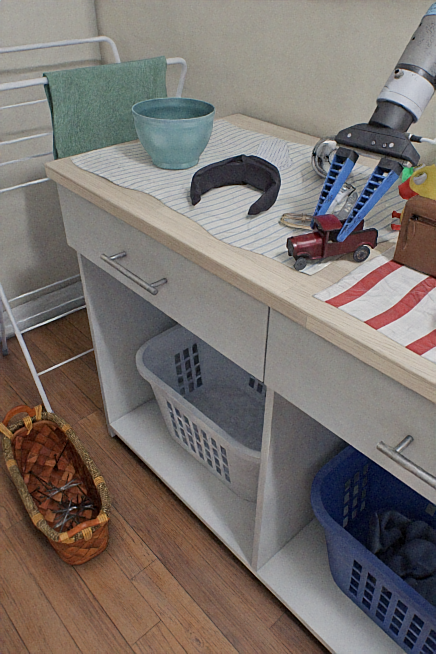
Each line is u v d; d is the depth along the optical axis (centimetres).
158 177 102.2
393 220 87.8
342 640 109.5
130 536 134.4
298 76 120.5
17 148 169.8
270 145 116.4
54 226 191.8
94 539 124.8
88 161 108.7
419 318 65.9
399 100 68.2
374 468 125.4
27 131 169.5
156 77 130.7
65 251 199.8
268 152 112.7
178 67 149.0
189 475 142.2
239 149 115.5
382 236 83.2
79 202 106.8
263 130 126.7
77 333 201.1
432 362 59.3
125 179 101.1
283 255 78.1
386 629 109.0
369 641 109.4
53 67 166.0
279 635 115.8
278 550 124.5
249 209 85.8
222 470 134.7
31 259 191.5
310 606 115.0
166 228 85.2
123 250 101.1
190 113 109.4
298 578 119.9
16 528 135.9
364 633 110.7
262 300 73.2
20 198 178.2
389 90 69.0
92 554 128.7
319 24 111.3
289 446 100.8
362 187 99.0
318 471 110.7
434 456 63.3
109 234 102.8
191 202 93.0
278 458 99.8
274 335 76.9
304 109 122.9
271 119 131.5
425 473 60.2
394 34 100.6
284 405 91.1
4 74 157.2
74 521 137.2
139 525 136.8
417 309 67.4
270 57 124.1
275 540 119.8
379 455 70.6
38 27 157.7
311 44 114.7
